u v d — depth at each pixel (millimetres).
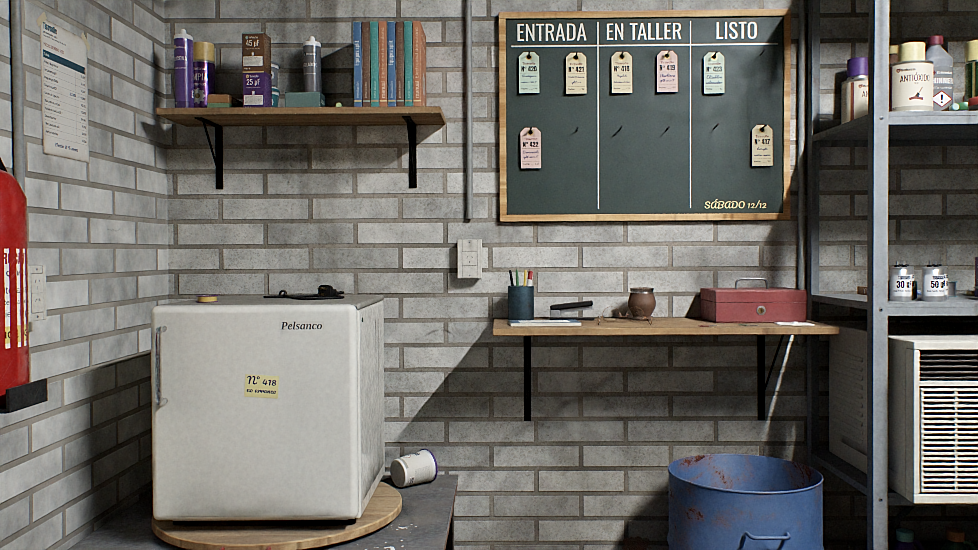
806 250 2556
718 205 2542
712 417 2569
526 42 2537
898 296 2143
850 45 2543
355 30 2377
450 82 2556
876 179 2083
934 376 2015
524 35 2537
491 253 2565
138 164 2373
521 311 2450
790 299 2360
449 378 2574
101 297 2151
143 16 2415
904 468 2052
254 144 2565
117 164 2244
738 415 2568
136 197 2359
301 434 1901
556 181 2545
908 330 2274
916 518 2569
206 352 1899
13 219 1474
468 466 2578
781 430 2568
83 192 2062
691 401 2568
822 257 2556
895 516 2569
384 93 2379
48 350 1901
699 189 2541
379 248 2568
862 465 2290
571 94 2539
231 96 2437
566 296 2566
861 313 2558
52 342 1918
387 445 2579
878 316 2089
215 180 2568
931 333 2190
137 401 2359
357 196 2565
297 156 2565
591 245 2562
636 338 2566
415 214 2565
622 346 2567
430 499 2282
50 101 1914
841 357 2425
